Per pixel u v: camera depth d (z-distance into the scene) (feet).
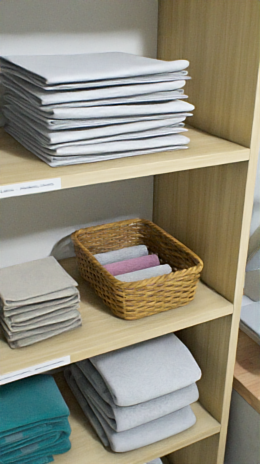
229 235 3.660
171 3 3.756
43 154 2.979
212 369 4.217
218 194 3.684
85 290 3.921
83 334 3.420
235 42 3.220
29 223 4.110
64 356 3.220
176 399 4.029
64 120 2.823
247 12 3.075
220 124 3.511
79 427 4.214
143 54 4.015
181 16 3.677
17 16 3.487
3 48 3.523
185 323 3.611
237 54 3.225
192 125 3.811
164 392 3.872
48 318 3.351
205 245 3.961
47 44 3.648
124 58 3.471
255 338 4.186
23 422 3.681
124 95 2.918
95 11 3.717
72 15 3.653
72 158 2.951
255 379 4.278
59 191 4.126
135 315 3.549
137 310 3.533
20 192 2.672
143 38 3.965
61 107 2.783
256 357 4.537
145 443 4.002
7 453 3.707
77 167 2.884
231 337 3.900
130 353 4.075
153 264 4.081
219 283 3.888
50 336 3.342
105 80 2.848
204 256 4.003
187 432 4.184
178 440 4.108
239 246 3.580
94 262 3.657
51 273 3.491
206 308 3.724
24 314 3.229
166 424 4.110
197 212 3.973
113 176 2.894
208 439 4.501
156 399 3.980
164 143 3.150
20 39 3.552
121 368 3.898
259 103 3.179
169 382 3.906
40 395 3.921
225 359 4.013
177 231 4.300
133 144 3.056
